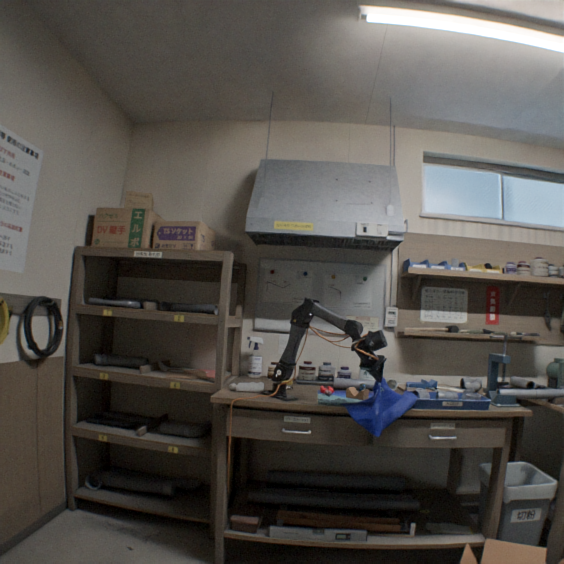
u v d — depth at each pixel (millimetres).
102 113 2054
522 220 2403
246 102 2203
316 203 2029
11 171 1402
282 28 1538
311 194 2071
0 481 1353
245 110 2300
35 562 1313
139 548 1610
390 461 2223
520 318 2241
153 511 1816
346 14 1424
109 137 2176
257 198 2054
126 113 2321
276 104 2216
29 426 1584
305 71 1865
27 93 1412
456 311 2261
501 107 1977
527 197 2413
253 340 2200
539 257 2141
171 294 2354
